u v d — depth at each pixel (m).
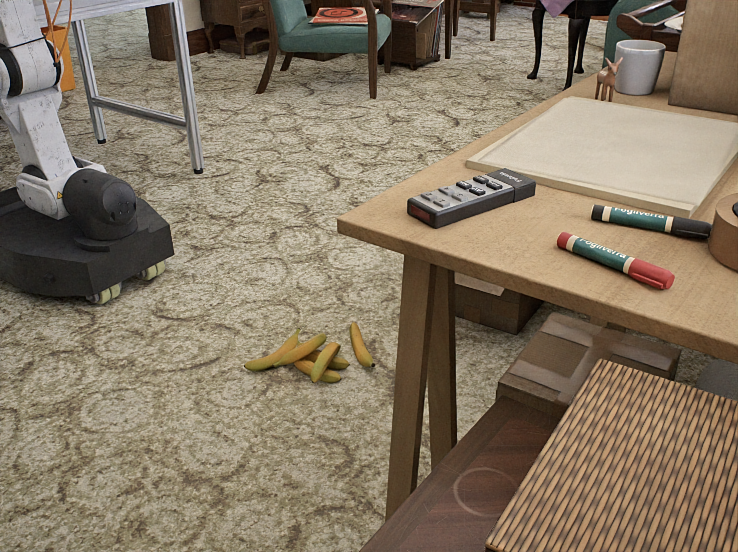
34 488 1.530
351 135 3.413
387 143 3.312
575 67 4.414
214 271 2.317
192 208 2.734
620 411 0.669
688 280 0.772
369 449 1.615
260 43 4.825
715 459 0.615
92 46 5.108
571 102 1.280
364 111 3.727
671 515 0.564
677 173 0.994
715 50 1.217
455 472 0.785
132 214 2.097
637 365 1.480
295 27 3.984
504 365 1.871
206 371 1.868
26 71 2.004
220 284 2.246
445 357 1.104
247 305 2.139
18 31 1.986
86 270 2.037
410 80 4.220
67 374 1.866
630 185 0.961
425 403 1.747
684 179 0.975
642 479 0.597
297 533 1.418
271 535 1.415
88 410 1.743
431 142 3.314
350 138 3.378
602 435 0.642
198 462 1.588
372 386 1.805
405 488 1.130
